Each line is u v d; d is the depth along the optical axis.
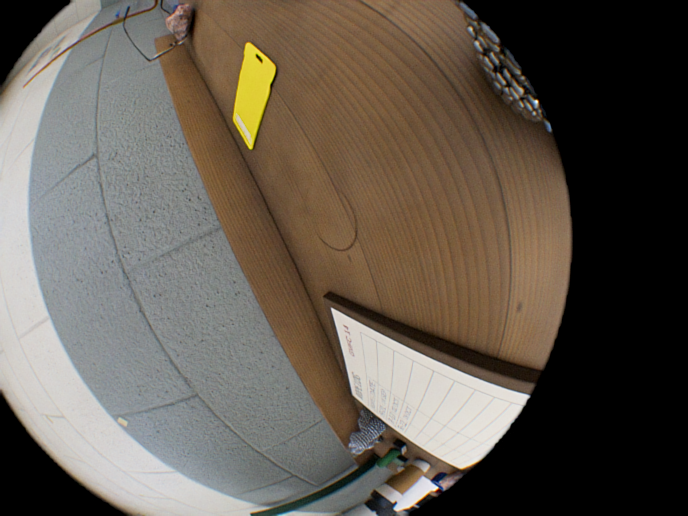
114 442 0.137
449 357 0.063
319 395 0.253
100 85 0.223
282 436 0.245
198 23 0.163
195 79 0.261
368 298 0.146
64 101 0.185
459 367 0.054
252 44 0.117
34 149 0.159
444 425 0.052
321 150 0.127
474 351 0.051
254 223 0.259
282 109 0.140
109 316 0.205
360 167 0.103
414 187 0.076
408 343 0.098
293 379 0.268
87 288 0.199
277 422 0.248
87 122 0.214
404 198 0.084
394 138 0.073
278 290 0.257
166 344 0.226
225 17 0.113
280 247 0.265
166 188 0.253
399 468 0.123
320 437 0.264
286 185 0.196
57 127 0.184
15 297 0.118
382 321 0.127
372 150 0.089
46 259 0.173
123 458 0.125
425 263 0.084
